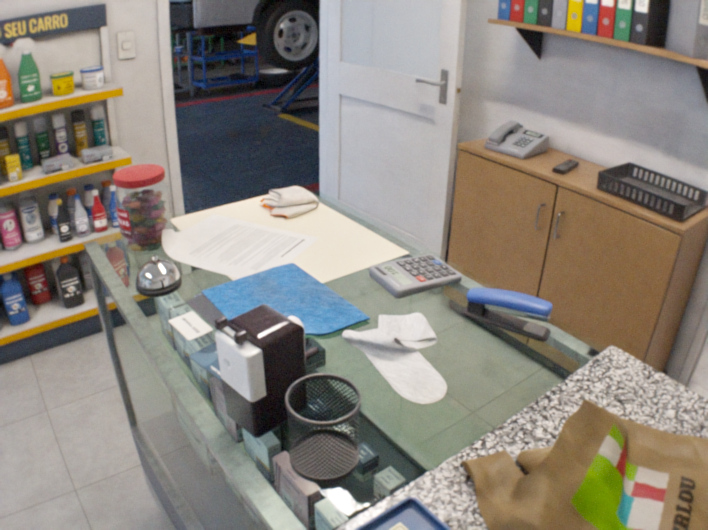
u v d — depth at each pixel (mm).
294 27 4331
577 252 1944
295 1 4196
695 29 1438
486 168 2191
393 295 967
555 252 2027
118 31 2179
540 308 840
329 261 1078
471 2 2388
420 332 863
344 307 926
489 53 2404
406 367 797
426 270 1022
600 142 2090
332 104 2967
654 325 1752
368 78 2683
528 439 671
